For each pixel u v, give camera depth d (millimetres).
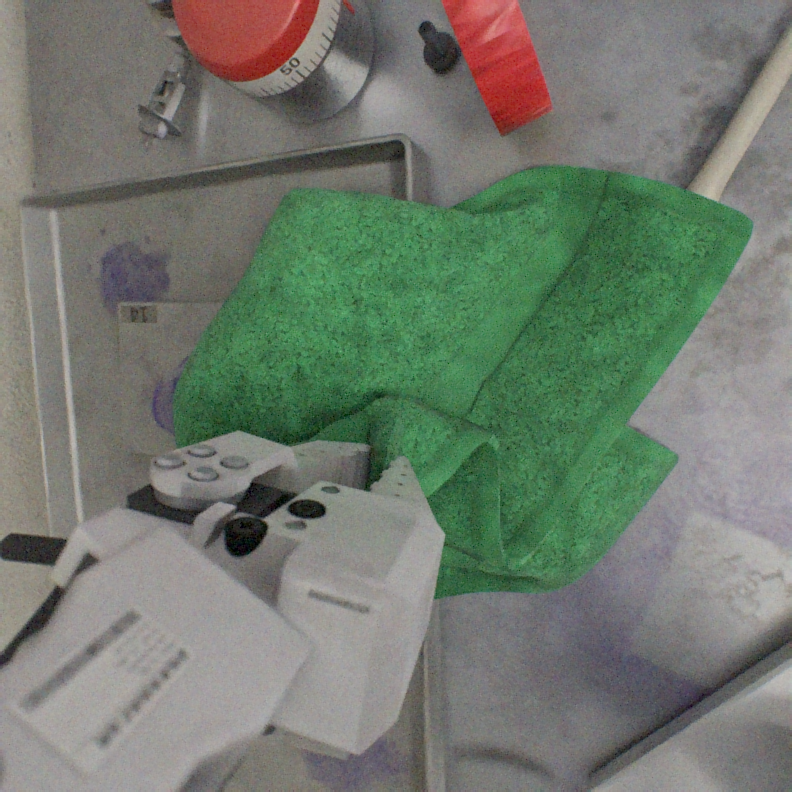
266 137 271
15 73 333
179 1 210
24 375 343
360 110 253
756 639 218
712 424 217
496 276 221
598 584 237
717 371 214
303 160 247
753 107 193
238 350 215
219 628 77
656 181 200
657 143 214
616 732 240
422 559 118
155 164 294
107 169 305
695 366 217
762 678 208
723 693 218
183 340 288
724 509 218
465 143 239
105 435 320
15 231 336
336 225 206
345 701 104
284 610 104
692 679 228
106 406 318
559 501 201
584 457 199
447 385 225
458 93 238
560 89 224
